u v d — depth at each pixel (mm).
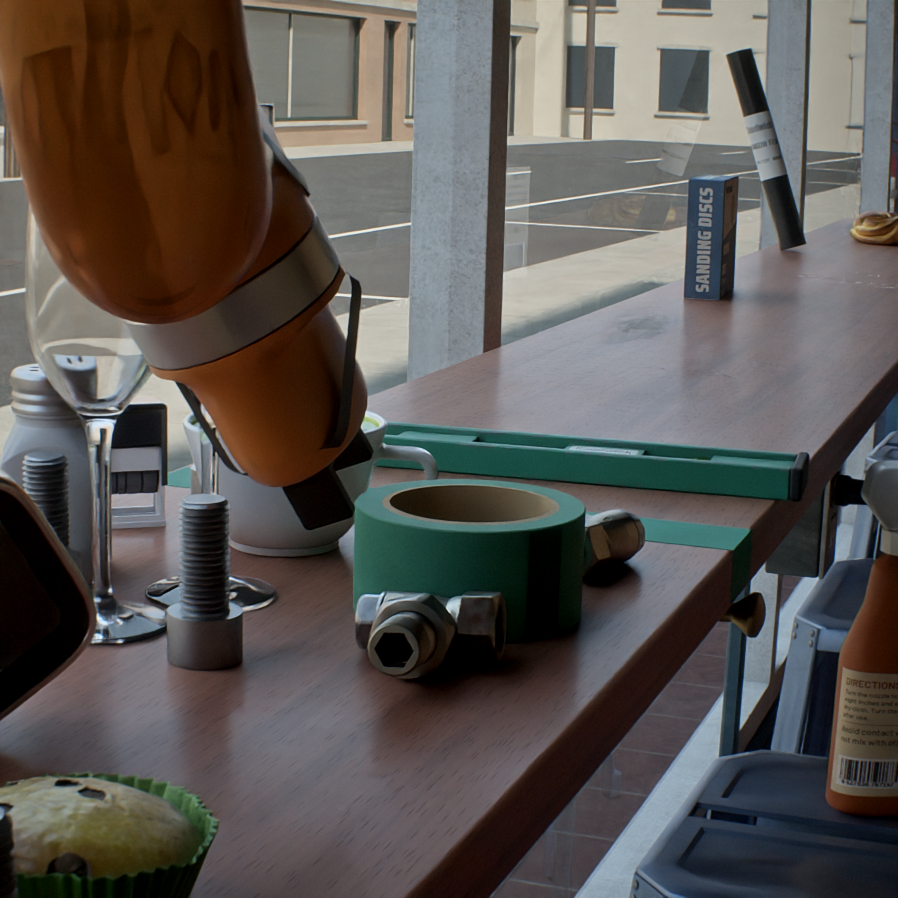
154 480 909
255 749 608
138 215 528
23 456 785
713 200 1972
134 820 456
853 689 1317
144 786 502
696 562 871
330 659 709
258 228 553
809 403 1336
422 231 1642
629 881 2498
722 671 3642
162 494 910
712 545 904
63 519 763
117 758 594
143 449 902
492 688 680
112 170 521
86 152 519
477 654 698
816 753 2184
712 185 1969
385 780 584
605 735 685
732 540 915
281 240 597
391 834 541
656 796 2818
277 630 745
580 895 2450
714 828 1313
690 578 842
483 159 1610
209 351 600
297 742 616
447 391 1343
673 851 1270
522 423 1223
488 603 697
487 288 1634
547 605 740
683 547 900
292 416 616
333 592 804
